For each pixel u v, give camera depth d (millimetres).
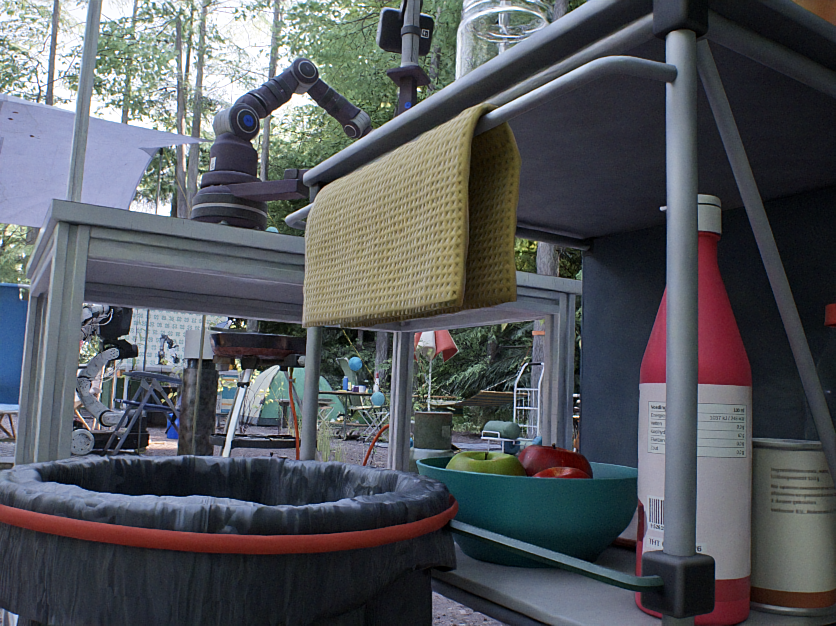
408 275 528
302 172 1240
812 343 754
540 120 626
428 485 494
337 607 396
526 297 1318
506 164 510
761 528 476
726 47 481
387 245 562
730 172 736
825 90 492
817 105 563
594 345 1024
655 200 851
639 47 489
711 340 455
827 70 483
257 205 1298
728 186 783
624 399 969
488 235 515
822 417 450
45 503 375
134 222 966
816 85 486
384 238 566
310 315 669
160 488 597
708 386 447
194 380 4906
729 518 440
